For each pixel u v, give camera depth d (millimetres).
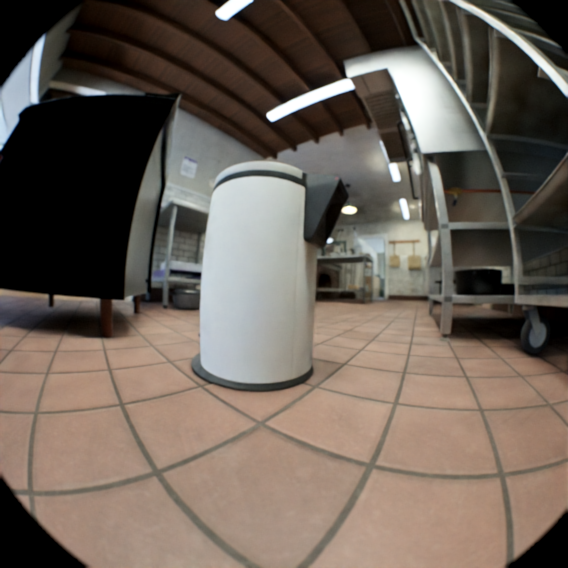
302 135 2598
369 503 94
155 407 213
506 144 415
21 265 214
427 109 619
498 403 181
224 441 181
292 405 284
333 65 1223
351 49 1041
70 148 285
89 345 350
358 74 826
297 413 261
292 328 358
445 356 467
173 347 510
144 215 748
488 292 611
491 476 67
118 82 911
